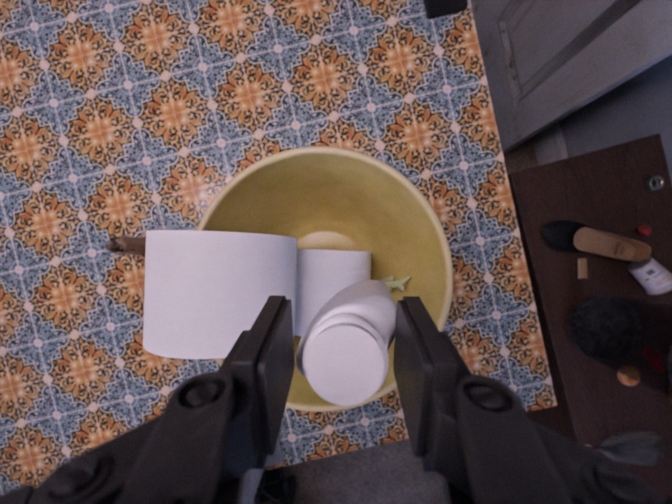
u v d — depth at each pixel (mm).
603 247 760
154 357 479
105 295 476
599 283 772
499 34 1017
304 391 356
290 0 461
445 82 463
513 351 474
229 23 463
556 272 772
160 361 479
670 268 770
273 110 466
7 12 465
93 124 469
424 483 1300
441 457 66
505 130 1103
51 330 479
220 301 225
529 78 933
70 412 482
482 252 470
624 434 782
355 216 431
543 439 58
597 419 782
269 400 75
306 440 481
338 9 461
